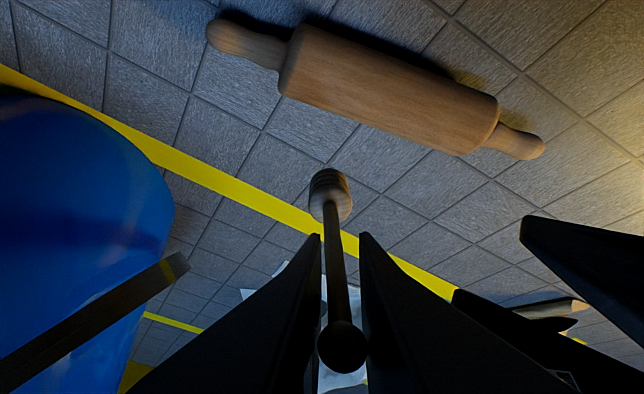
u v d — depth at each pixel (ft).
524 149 0.684
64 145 0.765
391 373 0.165
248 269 1.369
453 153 0.688
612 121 0.710
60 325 0.470
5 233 0.587
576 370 0.389
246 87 0.756
